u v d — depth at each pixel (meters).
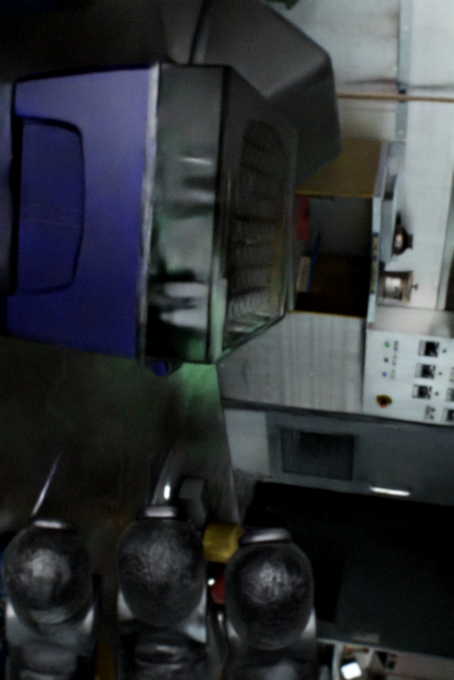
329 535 4.946
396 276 2.700
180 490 0.390
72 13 0.218
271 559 0.105
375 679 6.561
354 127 2.633
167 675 0.114
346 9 2.310
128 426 0.313
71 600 0.101
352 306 2.803
